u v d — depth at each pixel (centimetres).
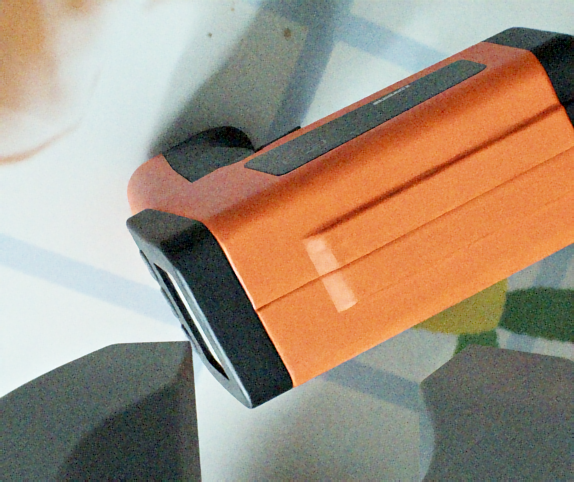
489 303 44.6
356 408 44.4
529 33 29.9
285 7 41.4
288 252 28.4
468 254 28.9
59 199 41.2
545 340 45.2
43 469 14.8
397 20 42.1
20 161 40.8
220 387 43.4
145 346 19.7
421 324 44.2
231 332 28.7
